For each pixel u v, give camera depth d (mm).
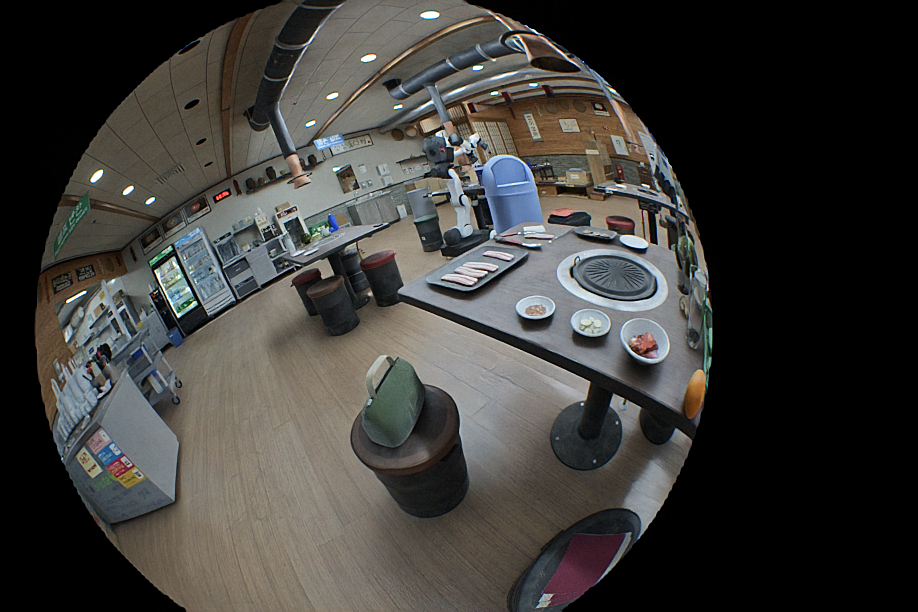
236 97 1789
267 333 3181
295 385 2016
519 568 529
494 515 776
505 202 1809
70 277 1824
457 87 3586
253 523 1034
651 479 429
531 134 5268
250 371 2486
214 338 3955
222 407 2093
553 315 514
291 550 871
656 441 538
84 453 736
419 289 867
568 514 614
